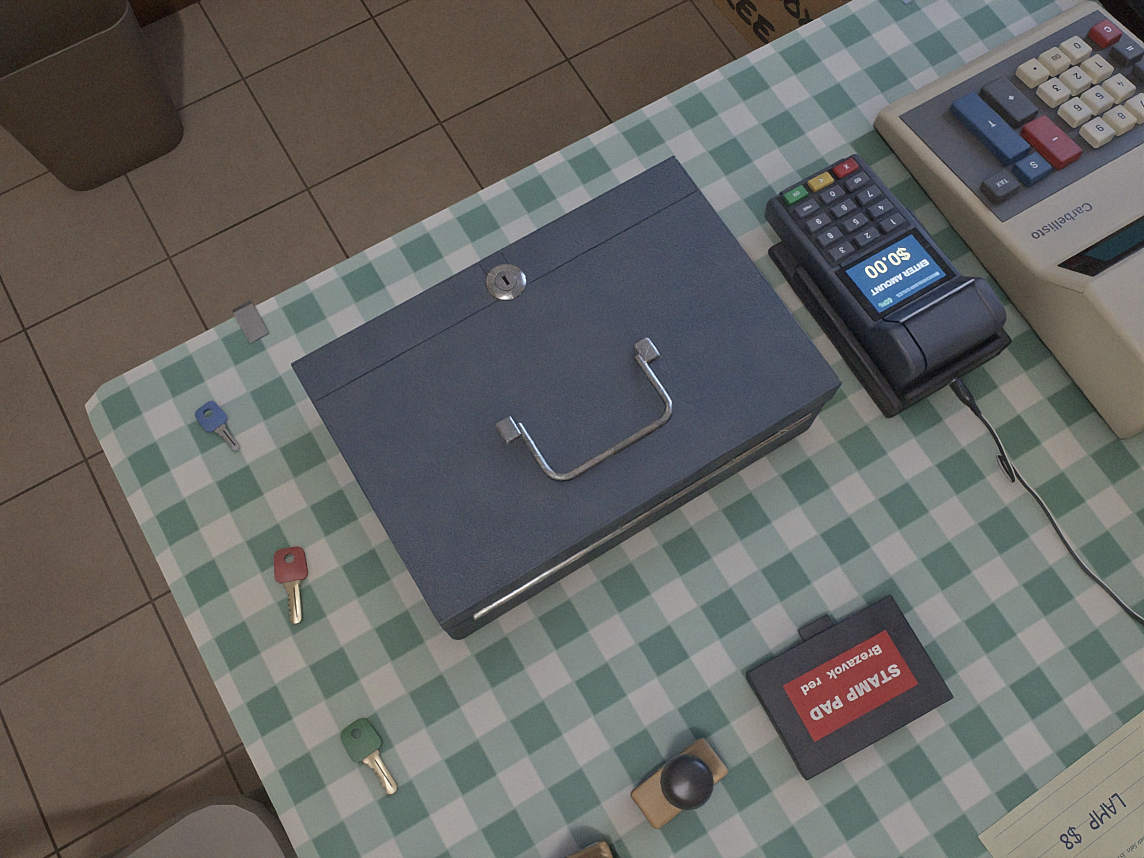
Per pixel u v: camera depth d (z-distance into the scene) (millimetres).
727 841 709
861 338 790
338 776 722
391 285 834
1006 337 788
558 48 1748
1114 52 846
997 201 796
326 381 714
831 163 866
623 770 723
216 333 823
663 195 756
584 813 714
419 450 699
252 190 1670
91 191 1671
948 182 815
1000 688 738
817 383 712
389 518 685
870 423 798
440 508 687
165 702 1432
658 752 726
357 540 772
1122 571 763
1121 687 738
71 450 1541
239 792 1396
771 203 814
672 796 650
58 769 1406
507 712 735
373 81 1731
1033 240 784
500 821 713
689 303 730
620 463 695
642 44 1750
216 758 1409
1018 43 865
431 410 707
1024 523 774
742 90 887
